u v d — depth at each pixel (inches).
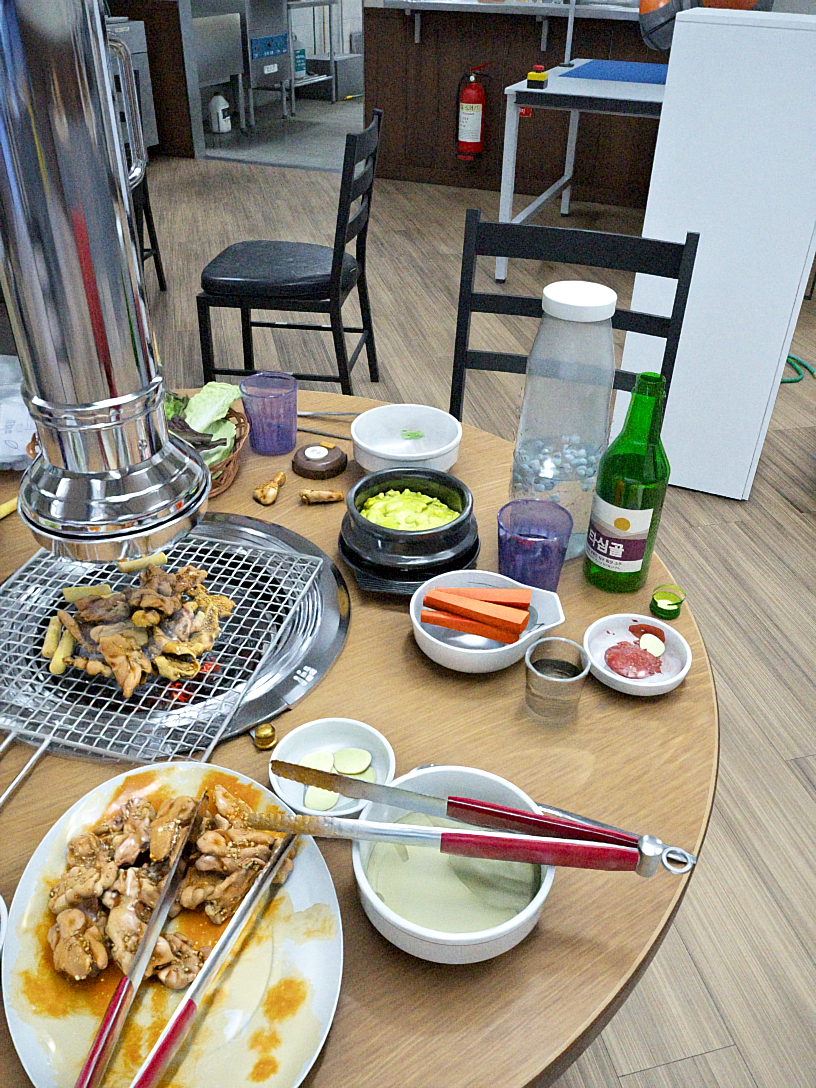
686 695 28.68
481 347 126.34
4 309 86.27
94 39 19.76
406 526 32.88
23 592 31.83
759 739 65.11
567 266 158.62
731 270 80.61
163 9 212.44
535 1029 19.72
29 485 25.80
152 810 23.23
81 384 23.41
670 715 27.92
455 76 195.03
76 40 19.31
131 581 32.45
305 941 20.87
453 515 33.82
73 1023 19.20
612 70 155.05
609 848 20.02
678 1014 48.08
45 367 23.16
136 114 24.02
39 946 20.52
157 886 21.76
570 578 33.83
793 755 63.84
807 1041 46.82
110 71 20.69
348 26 350.60
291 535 35.39
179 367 118.94
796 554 85.00
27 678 28.73
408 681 29.03
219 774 24.56
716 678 70.49
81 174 20.68
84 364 23.12
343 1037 19.51
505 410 109.68
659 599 32.64
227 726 26.80
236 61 250.28
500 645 30.28
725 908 53.54
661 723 27.63
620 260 60.29
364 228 104.26
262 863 21.74
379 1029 19.67
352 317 135.38
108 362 23.38
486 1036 19.58
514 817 20.85
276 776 24.64
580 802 25.05
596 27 178.73
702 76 73.15
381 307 139.23
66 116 19.86
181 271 152.82
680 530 88.12
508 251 62.28
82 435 24.27
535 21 182.52
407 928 19.23
